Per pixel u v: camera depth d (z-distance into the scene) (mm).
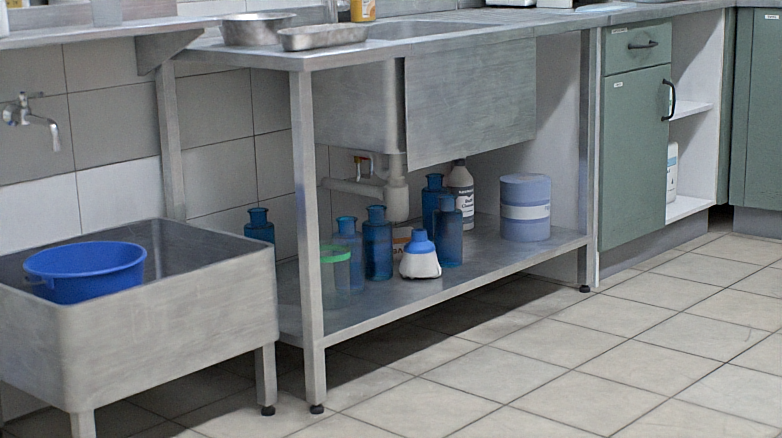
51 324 2342
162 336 2496
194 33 2752
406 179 3819
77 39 2427
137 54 2934
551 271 3831
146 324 2458
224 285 2606
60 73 2792
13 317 2454
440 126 2947
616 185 3678
